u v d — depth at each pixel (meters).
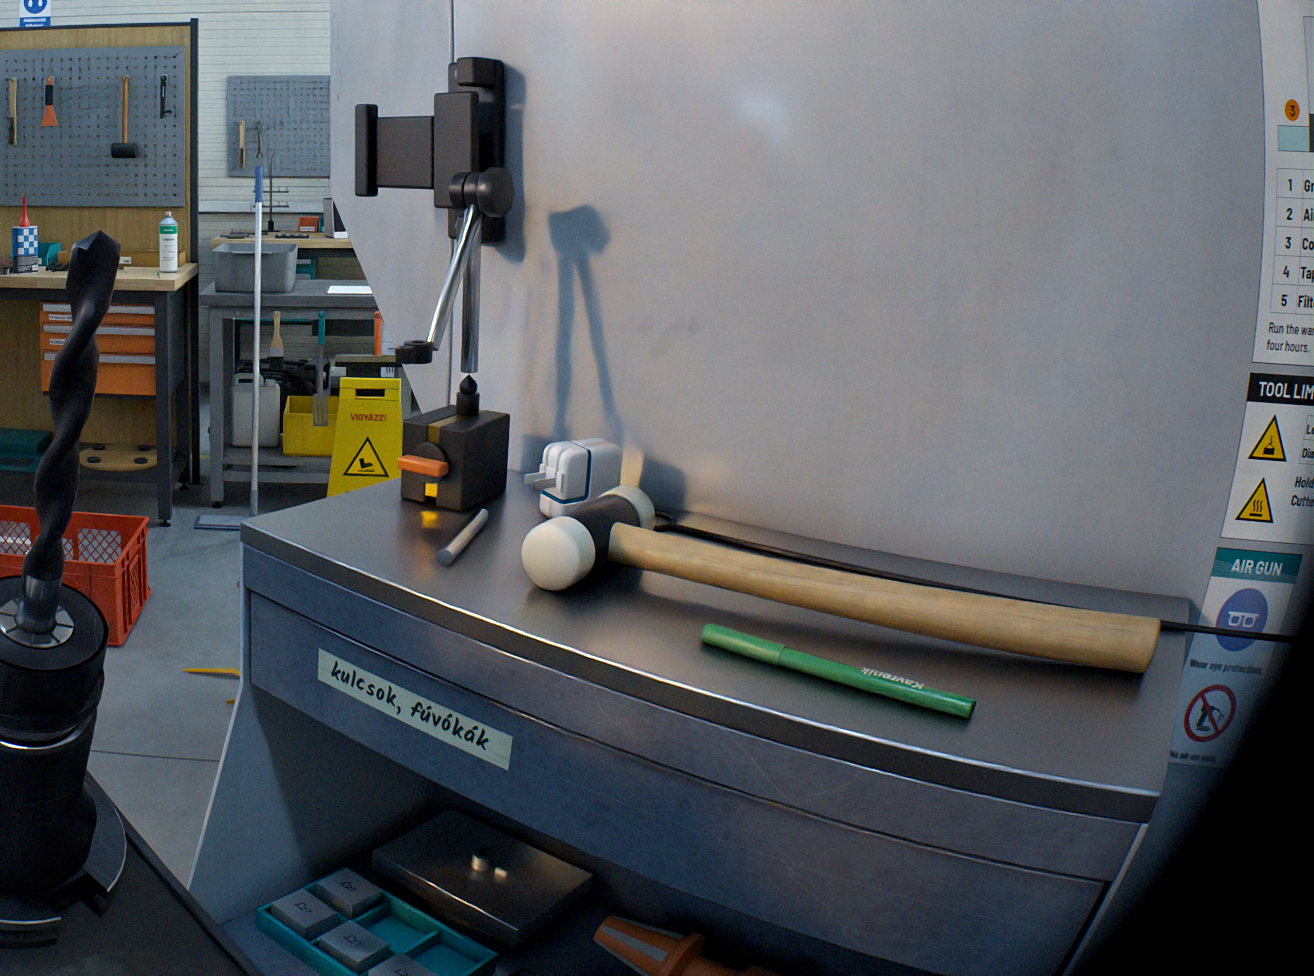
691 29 0.613
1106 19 0.391
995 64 0.450
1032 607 0.338
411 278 0.895
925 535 0.480
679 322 0.627
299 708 0.603
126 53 4.104
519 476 0.718
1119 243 0.390
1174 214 0.362
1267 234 0.311
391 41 0.955
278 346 3.758
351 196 1.133
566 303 0.699
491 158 0.735
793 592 0.433
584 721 0.431
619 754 0.416
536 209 0.719
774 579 0.443
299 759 0.679
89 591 2.652
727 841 0.363
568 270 0.697
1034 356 0.432
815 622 0.428
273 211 6.039
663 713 0.397
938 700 0.317
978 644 0.353
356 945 0.577
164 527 3.649
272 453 3.928
